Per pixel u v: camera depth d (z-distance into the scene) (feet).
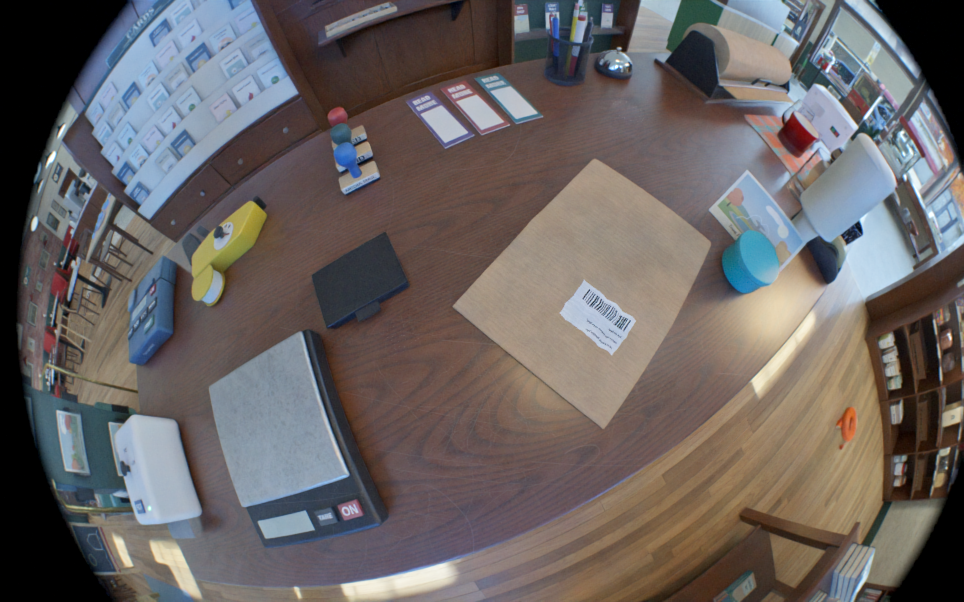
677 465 3.520
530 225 1.156
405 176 1.277
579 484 0.900
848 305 4.131
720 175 1.291
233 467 0.768
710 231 1.179
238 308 1.106
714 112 1.485
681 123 1.413
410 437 0.956
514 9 3.729
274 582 0.718
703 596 2.309
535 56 5.510
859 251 4.625
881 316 3.507
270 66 2.635
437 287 1.112
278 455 0.797
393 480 0.910
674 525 3.236
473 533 0.854
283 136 3.758
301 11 2.441
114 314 4.426
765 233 1.069
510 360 1.031
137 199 2.366
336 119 1.144
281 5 2.108
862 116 4.855
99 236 2.558
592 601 2.920
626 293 1.065
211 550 0.712
